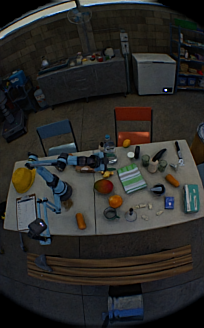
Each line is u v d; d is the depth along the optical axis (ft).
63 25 6.782
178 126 7.942
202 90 9.839
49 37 7.441
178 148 4.186
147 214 3.426
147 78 8.638
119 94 10.337
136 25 7.009
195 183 3.604
